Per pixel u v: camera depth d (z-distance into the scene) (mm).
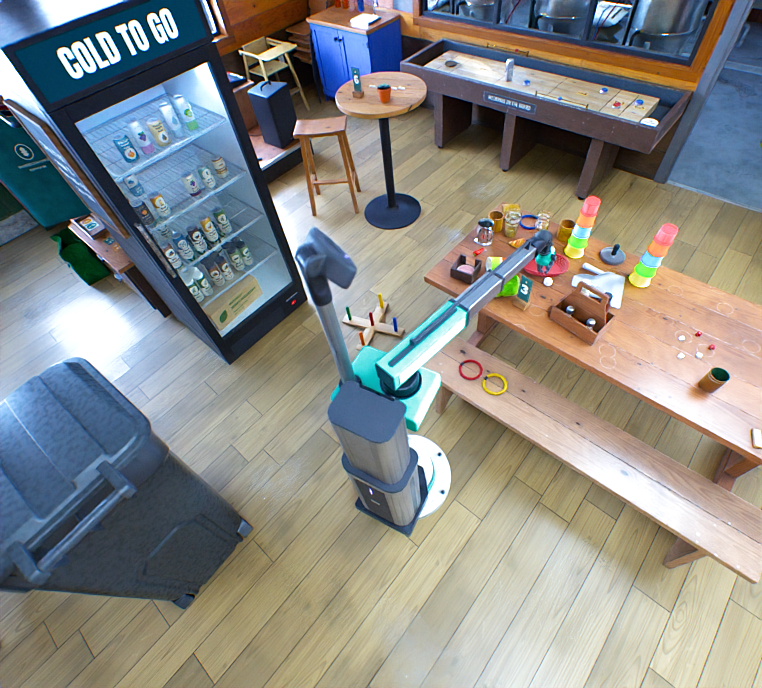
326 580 2134
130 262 2883
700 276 3085
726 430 1656
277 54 4407
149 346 3152
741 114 4304
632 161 3797
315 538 2257
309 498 2386
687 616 1915
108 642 2055
